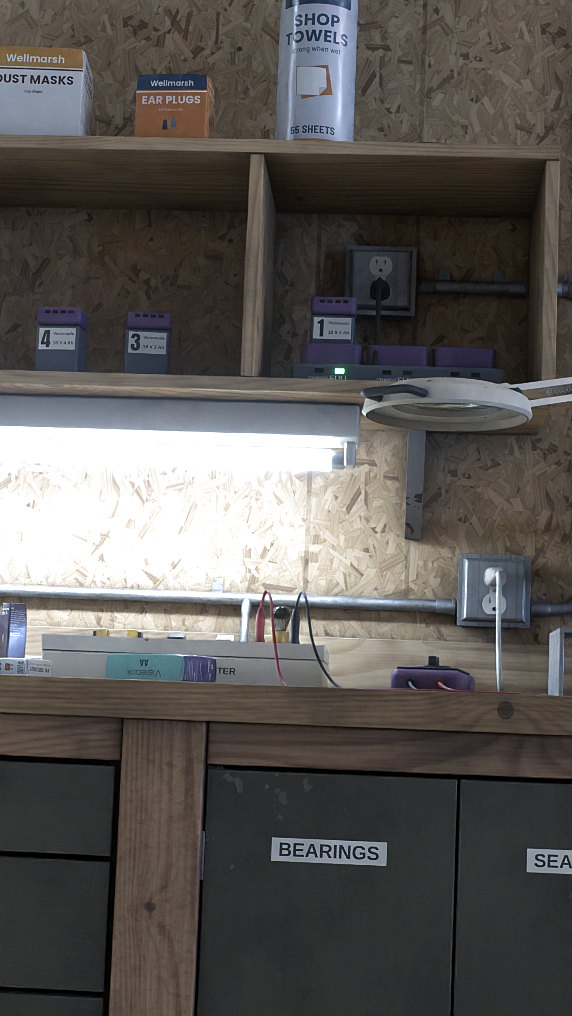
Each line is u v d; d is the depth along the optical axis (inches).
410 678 83.54
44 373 93.60
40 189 102.68
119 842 72.46
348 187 99.96
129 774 72.77
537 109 105.45
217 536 103.35
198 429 95.41
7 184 101.96
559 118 105.31
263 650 87.82
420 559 102.51
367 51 106.49
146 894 72.13
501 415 81.59
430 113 105.79
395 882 71.97
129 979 71.74
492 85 105.79
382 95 106.10
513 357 103.67
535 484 102.67
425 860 72.01
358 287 102.61
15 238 106.29
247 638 101.05
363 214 105.09
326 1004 71.52
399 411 81.77
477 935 71.52
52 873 72.76
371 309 102.78
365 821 72.34
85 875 72.67
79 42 107.60
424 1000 71.32
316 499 103.29
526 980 71.19
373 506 103.05
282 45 98.99
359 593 102.47
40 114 97.87
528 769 72.23
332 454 96.39
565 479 102.61
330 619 102.37
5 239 106.31
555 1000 71.03
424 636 101.95
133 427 95.62
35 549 103.86
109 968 72.96
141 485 103.98
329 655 101.28
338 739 72.82
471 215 104.38
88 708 72.45
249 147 94.51
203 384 93.04
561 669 74.41
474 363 95.20
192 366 104.69
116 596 102.48
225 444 99.05
